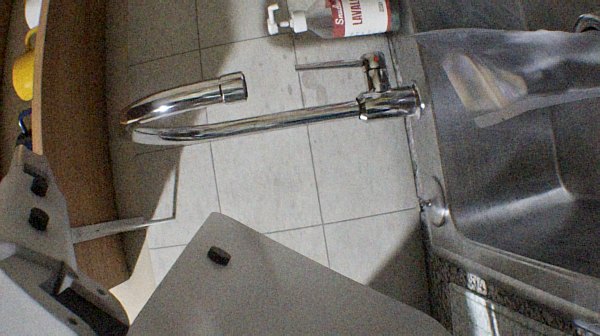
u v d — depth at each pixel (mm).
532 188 433
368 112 482
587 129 356
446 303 492
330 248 575
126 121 324
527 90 246
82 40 510
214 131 487
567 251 245
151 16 592
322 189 578
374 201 577
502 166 442
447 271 479
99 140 554
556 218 352
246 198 578
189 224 577
